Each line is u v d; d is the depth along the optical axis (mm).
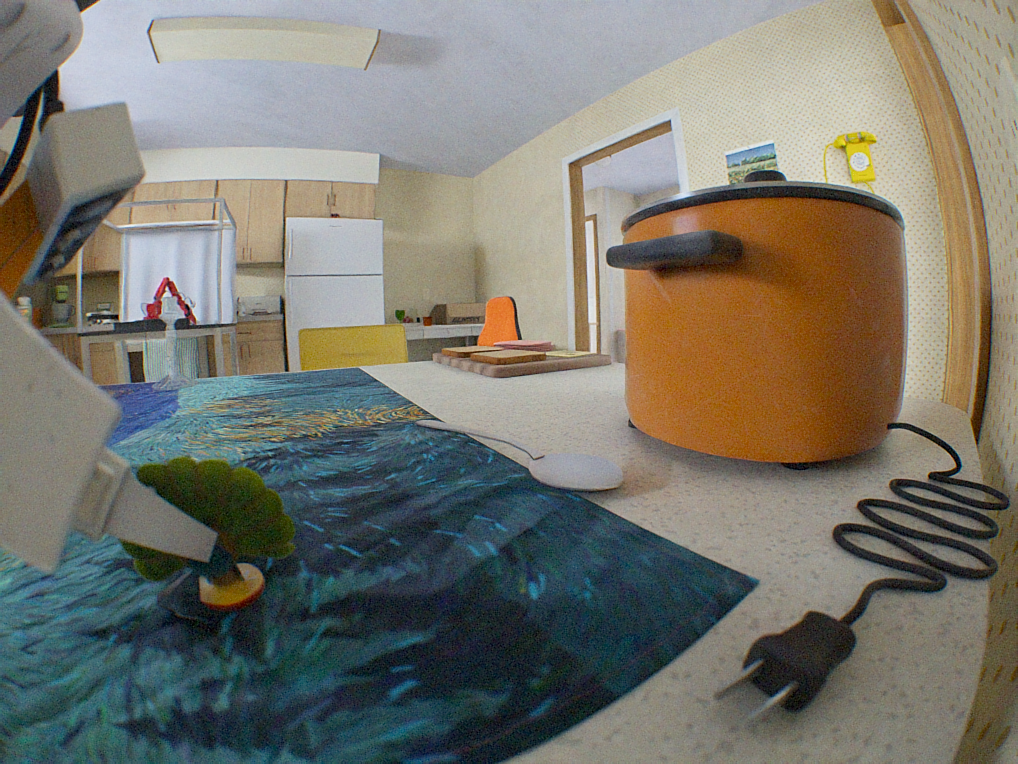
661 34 1588
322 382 592
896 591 80
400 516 184
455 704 73
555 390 512
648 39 1650
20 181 1112
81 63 889
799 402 184
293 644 88
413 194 3773
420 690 78
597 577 132
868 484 164
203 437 286
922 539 99
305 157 2899
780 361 188
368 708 69
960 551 79
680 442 238
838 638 62
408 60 1861
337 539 158
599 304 4583
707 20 1398
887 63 867
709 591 114
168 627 76
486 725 66
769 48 1327
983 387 244
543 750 58
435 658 91
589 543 157
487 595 124
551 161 2926
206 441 277
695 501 188
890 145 991
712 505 181
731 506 176
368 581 129
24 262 50
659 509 184
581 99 2404
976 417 251
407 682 80
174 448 250
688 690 72
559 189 2876
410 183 3747
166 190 2301
